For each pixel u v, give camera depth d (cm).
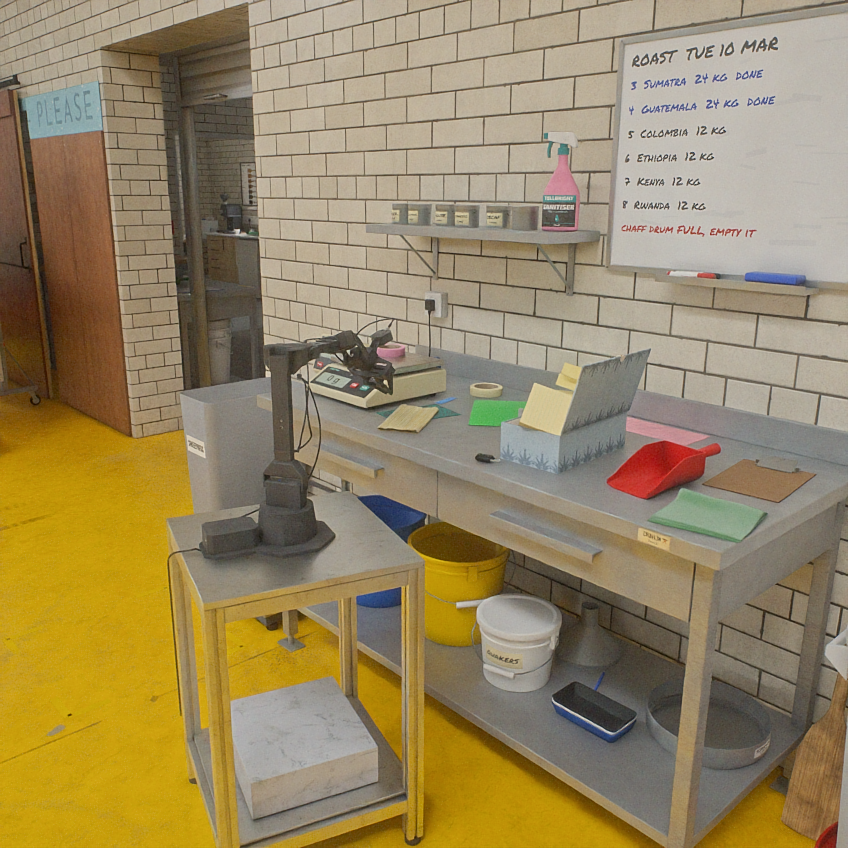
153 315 517.5
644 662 242.2
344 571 175.0
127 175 489.0
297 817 188.6
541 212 255.0
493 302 276.7
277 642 289.5
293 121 341.6
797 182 195.7
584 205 242.9
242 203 1286.6
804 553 186.8
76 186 519.8
